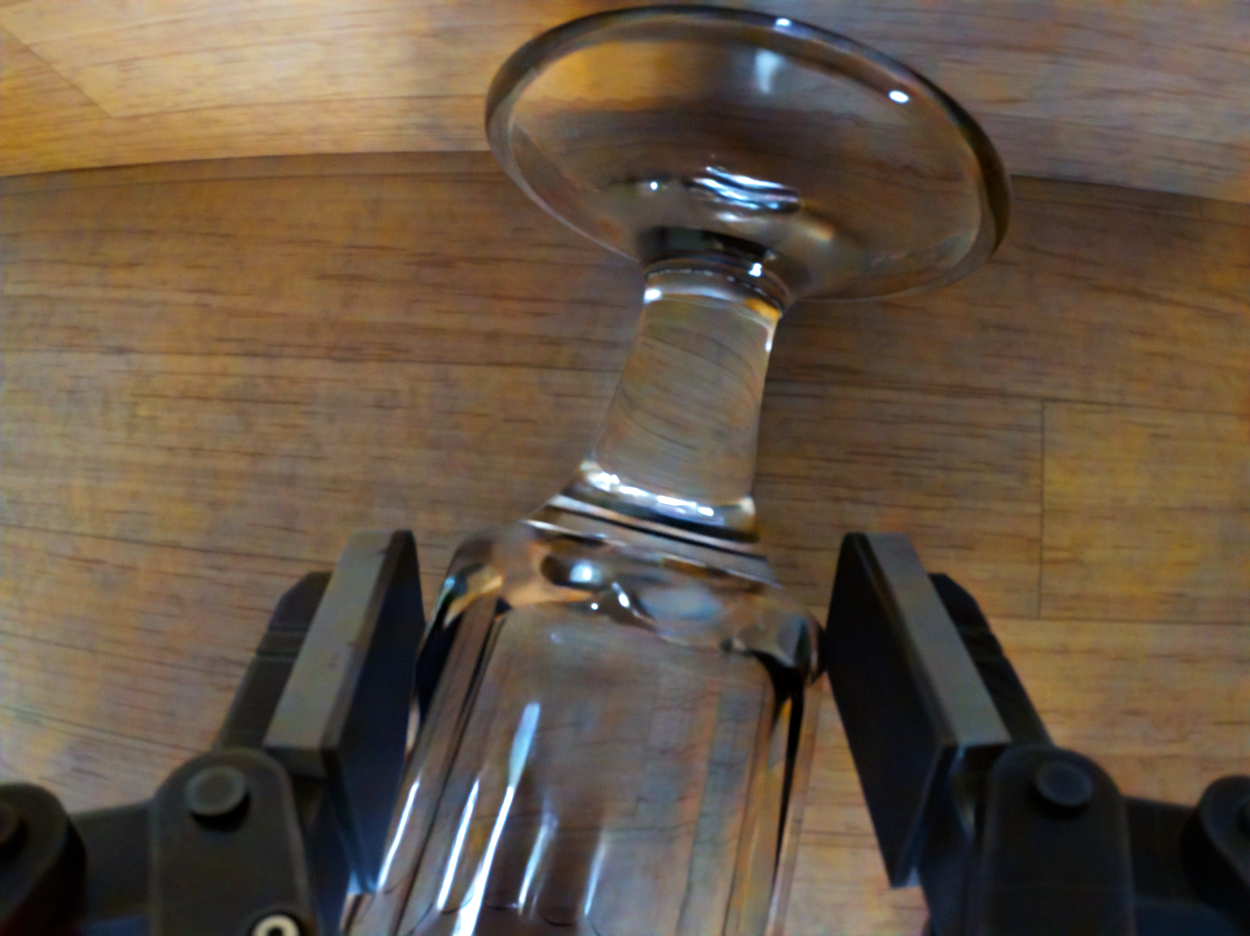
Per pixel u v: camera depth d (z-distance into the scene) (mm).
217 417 169
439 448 163
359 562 95
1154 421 149
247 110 156
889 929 140
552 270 166
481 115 156
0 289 182
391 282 170
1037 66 123
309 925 55
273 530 164
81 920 57
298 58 138
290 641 89
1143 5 103
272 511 165
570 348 163
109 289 177
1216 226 154
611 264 165
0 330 180
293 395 168
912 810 79
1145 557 146
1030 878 59
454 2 122
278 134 166
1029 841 62
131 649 163
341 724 73
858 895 142
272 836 61
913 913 140
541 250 167
